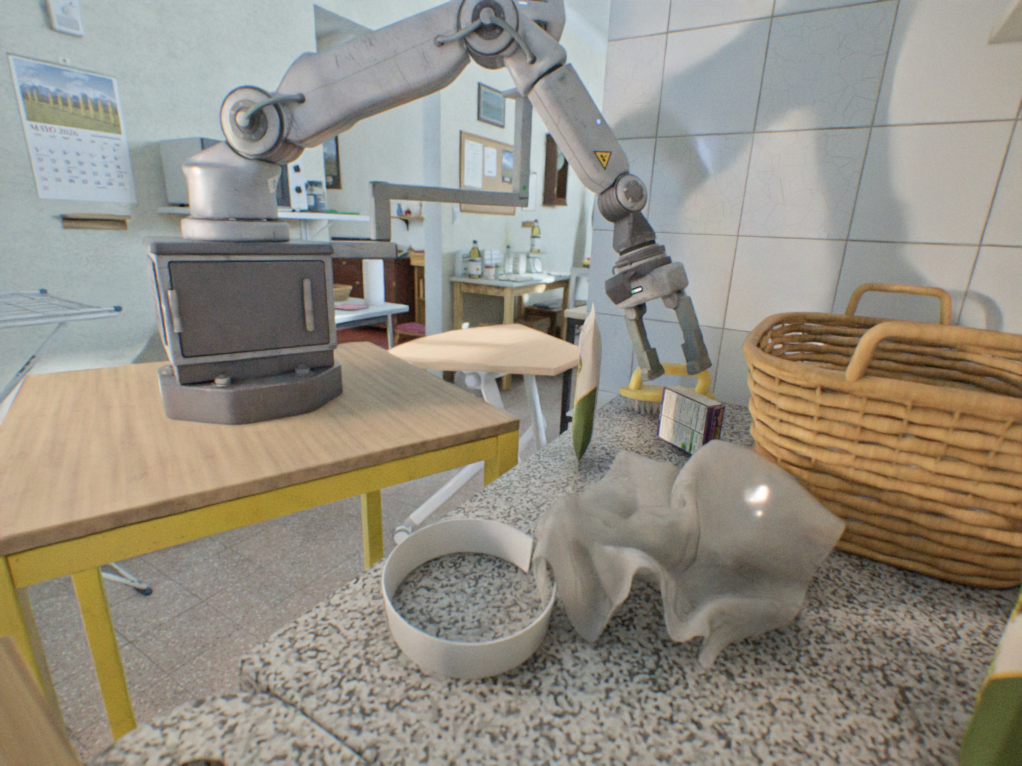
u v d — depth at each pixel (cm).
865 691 32.6
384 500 223.3
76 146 184.4
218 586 167.8
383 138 533.5
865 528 45.0
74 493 47.0
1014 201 65.5
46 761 22.7
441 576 41.7
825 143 74.1
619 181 61.9
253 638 147.7
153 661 138.9
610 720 30.0
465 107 358.0
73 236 188.6
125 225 200.7
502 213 416.5
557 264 518.5
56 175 181.3
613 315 96.7
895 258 73.0
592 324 55.1
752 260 82.4
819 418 43.7
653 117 85.1
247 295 63.8
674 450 67.5
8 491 46.9
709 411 62.7
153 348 218.0
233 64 224.5
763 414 49.1
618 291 58.3
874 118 70.7
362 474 57.8
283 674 32.2
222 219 62.2
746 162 79.7
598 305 97.7
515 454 70.7
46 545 42.5
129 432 60.4
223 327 63.2
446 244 367.3
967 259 69.1
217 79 220.2
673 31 80.9
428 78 59.6
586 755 28.0
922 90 67.5
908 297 73.3
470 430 65.1
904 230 71.8
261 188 64.5
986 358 64.4
